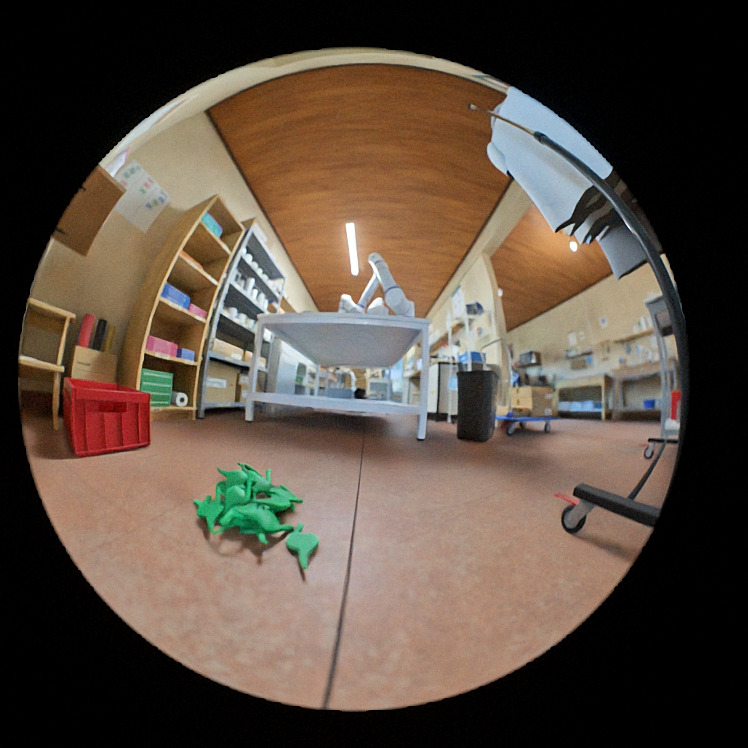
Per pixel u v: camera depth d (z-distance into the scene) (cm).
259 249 147.6
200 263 104.6
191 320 91.1
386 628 7.6
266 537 21.9
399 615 9.4
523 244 155.4
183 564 9.7
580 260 113.7
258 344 123.5
